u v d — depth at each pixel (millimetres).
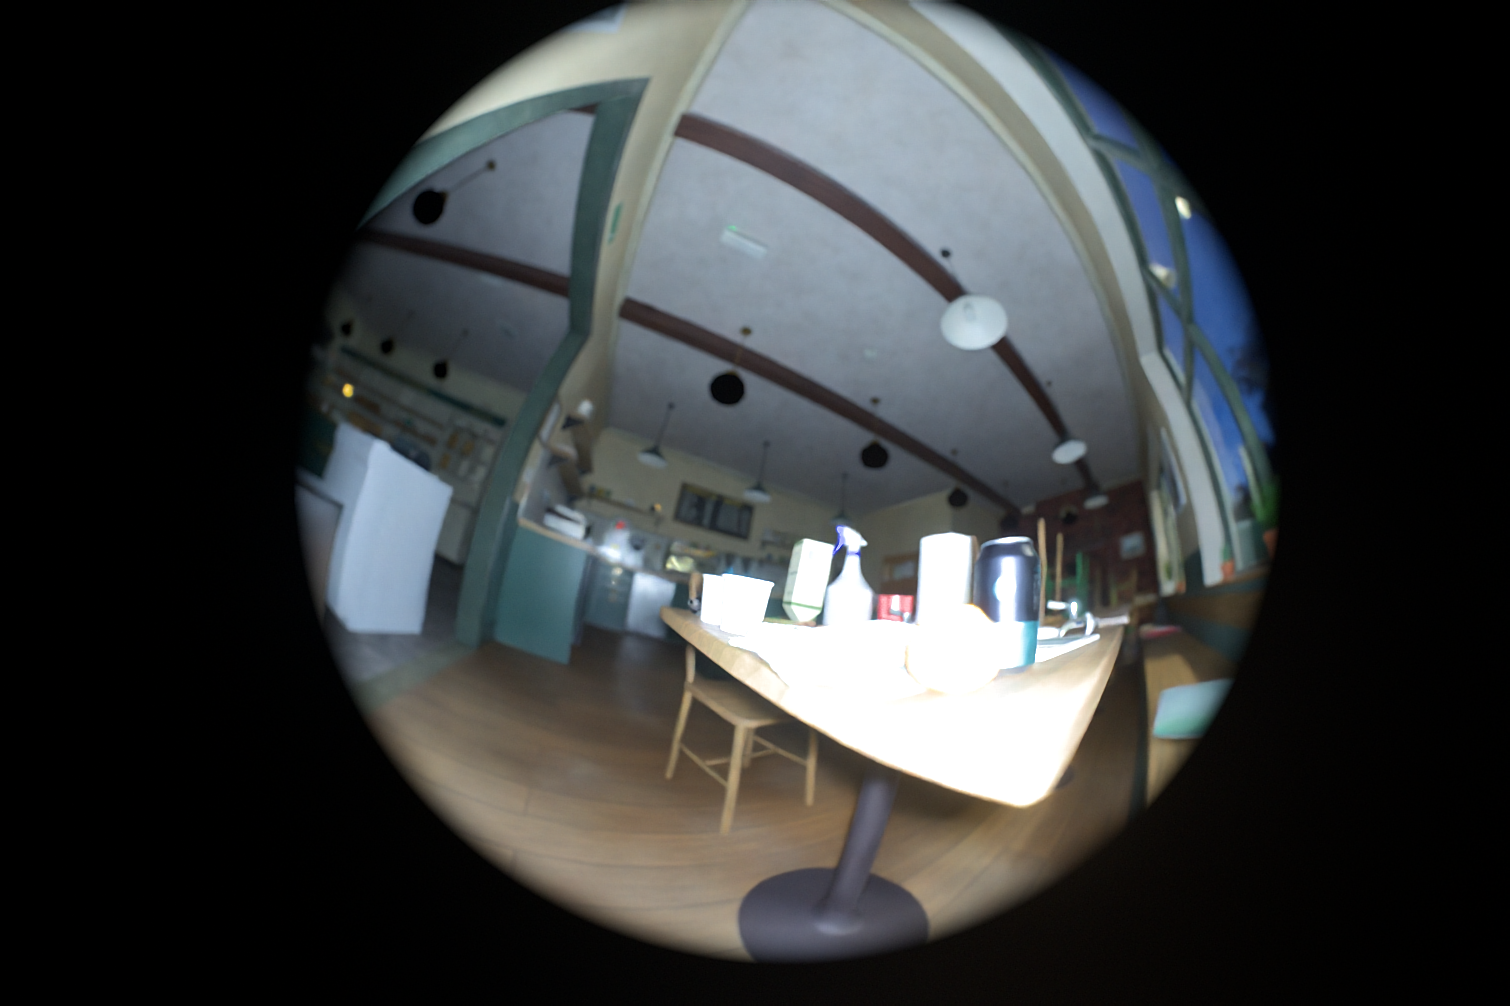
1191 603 738
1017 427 3165
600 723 1007
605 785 571
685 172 1345
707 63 639
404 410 2376
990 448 3682
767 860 399
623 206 1296
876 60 606
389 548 639
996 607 186
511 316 2442
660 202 1540
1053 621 965
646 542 4145
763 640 243
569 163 1118
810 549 702
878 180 1307
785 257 1942
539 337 2795
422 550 878
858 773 978
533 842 200
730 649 272
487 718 573
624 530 4092
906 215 1484
